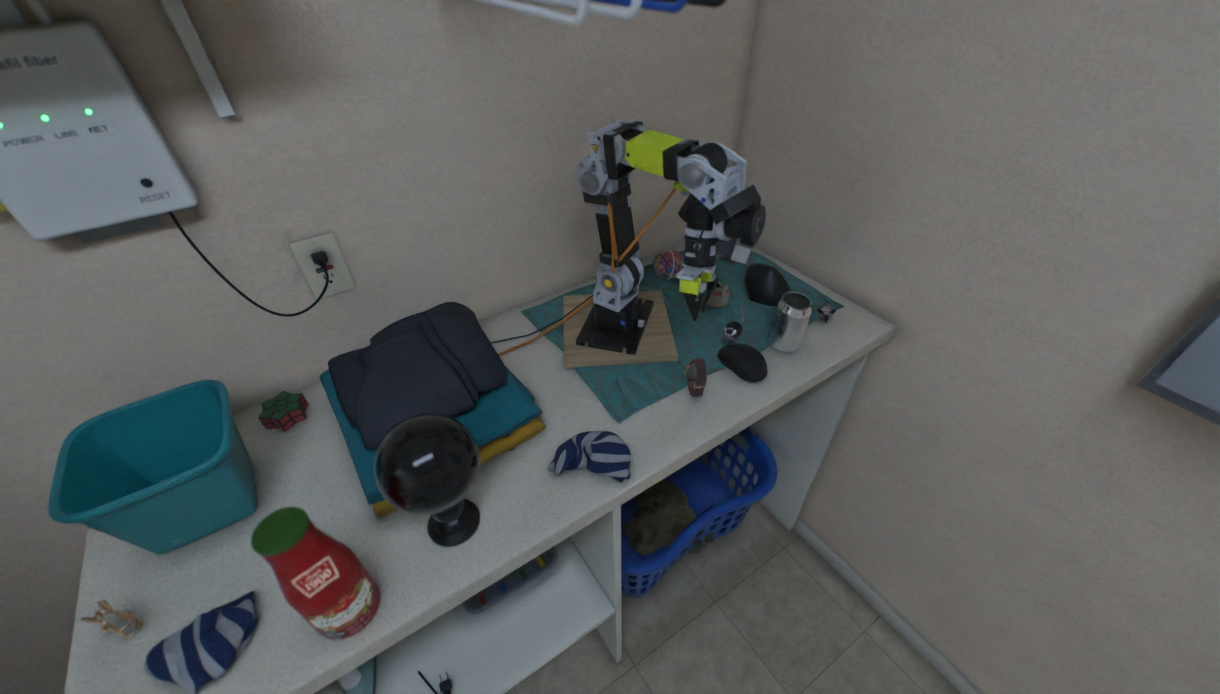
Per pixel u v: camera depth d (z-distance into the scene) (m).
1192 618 0.843
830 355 1.020
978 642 1.240
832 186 1.101
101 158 0.619
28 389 0.741
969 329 0.971
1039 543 1.015
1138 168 0.695
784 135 1.155
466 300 1.084
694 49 1.061
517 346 1.049
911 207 0.975
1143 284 0.736
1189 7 0.607
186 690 0.589
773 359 1.014
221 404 0.732
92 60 0.572
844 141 1.039
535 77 0.906
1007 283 0.885
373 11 0.725
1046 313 0.853
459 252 1.012
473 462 0.640
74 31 0.553
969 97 0.828
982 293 0.926
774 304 1.138
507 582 1.210
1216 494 0.757
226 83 0.679
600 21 0.917
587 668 1.401
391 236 0.918
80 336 0.741
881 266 1.076
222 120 0.698
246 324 0.861
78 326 0.733
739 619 1.491
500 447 0.839
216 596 0.678
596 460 0.801
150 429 0.755
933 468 1.158
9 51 0.536
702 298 0.813
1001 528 1.073
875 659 1.405
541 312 1.142
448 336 0.896
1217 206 0.648
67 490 0.637
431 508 0.613
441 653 1.098
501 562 0.707
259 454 0.857
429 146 0.869
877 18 0.899
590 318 1.081
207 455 0.812
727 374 0.984
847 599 1.528
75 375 0.764
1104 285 0.774
